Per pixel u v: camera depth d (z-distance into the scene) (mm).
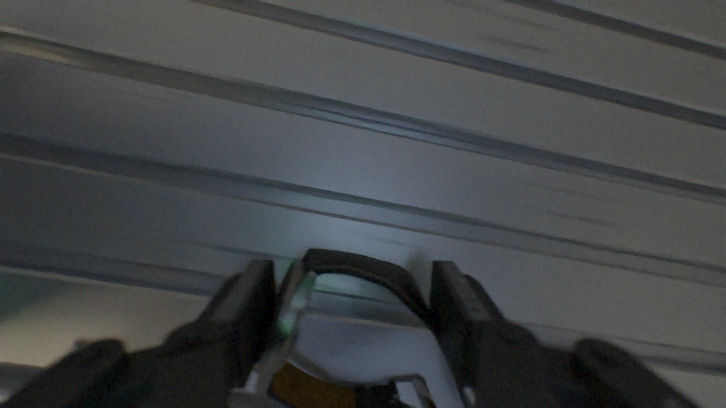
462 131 153
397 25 155
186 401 51
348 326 132
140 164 142
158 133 133
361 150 143
